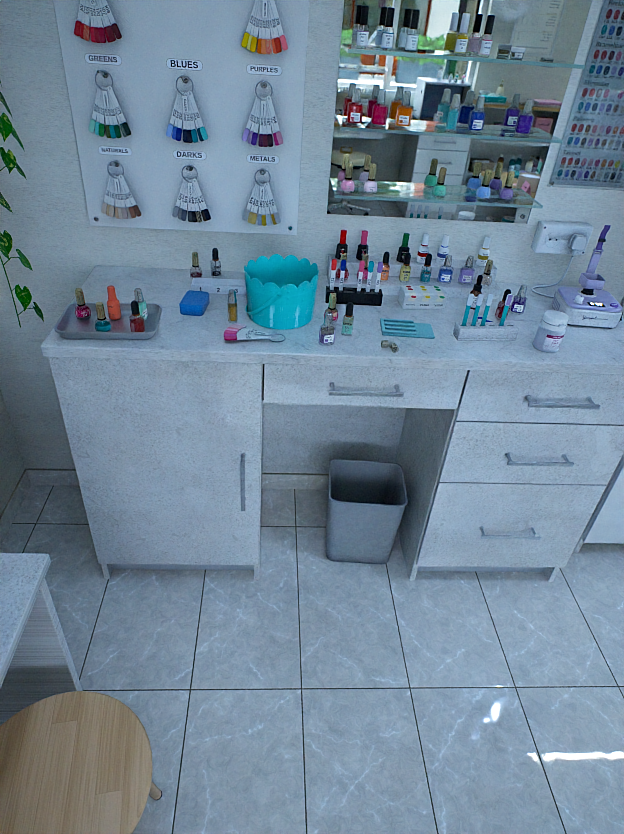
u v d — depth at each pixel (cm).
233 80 137.4
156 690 154.6
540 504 166.9
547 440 152.2
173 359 130.3
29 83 137.8
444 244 161.3
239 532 169.0
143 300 135.4
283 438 204.4
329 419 200.1
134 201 151.0
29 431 200.4
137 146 145.3
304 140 147.7
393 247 165.7
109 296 134.8
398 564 194.5
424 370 137.4
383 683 160.1
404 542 196.7
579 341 144.5
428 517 169.7
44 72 136.5
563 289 156.0
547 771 144.0
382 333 140.2
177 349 129.2
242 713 151.0
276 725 149.1
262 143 144.1
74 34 130.7
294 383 138.1
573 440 152.6
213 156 147.4
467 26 129.4
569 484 163.0
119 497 158.5
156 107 140.2
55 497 210.1
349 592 184.1
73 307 139.4
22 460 207.9
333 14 132.0
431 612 179.9
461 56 137.3
